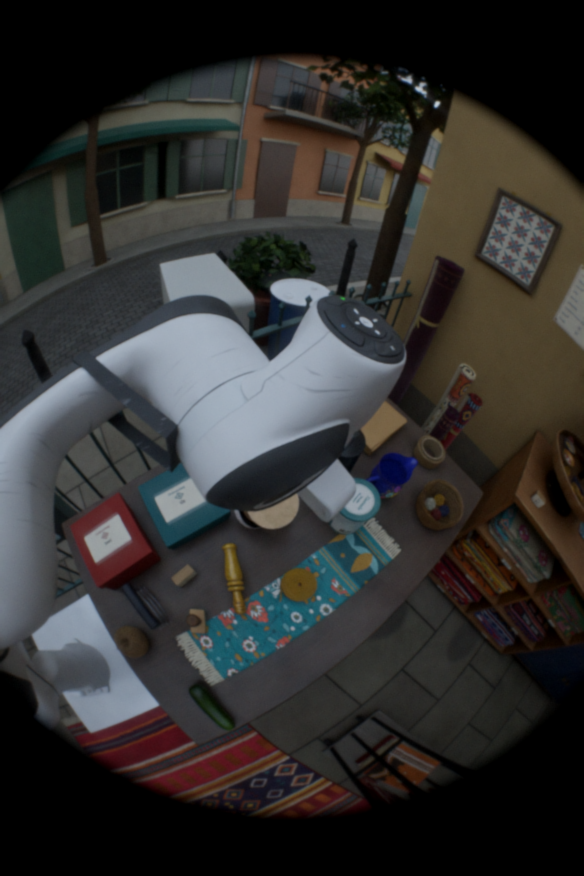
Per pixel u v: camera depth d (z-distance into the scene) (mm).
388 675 1038
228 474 160
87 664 377
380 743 672
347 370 164
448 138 506
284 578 614
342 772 616
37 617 90
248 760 648
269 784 540
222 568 630
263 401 164
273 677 478
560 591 631
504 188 513
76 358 159
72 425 163
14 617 71
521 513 862
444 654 1099
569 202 327
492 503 933
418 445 875
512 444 1107
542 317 723
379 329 179
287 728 818
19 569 87
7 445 108
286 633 550
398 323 1364
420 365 1387
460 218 766
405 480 746
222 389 167
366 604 613
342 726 836
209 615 553
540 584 753
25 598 84
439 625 1217
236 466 159
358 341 162
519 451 1073
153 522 665
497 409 1114
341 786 538
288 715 873
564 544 619
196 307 189
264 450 160
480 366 1098
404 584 650
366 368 163
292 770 623
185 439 171
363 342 163
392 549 708
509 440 1115
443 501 774
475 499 829
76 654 375
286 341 1784
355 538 716
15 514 99
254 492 168
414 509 787
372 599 622
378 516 763
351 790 511
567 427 805
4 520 89
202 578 606
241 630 542
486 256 784
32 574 97
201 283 1263
